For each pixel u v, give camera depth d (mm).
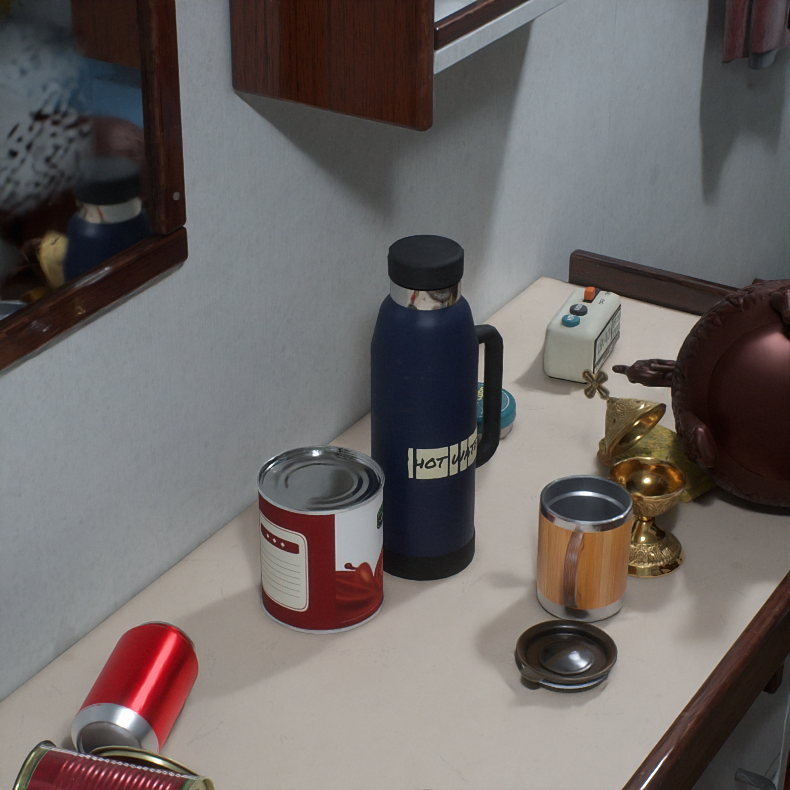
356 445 1816
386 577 1623
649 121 2302
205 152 1524
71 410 1459
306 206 1676
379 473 1554
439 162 1868
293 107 1617
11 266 1340
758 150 2672
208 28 1484
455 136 1882
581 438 1828
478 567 1637
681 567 1637
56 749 1295
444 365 1524
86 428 1481
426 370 1523
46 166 1345
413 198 1841
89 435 1487
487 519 1703
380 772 1402
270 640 1544
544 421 1857
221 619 1569
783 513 1712
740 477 1657
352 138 1714
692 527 1692
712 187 2550
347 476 1550
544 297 2096
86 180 1388
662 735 1440
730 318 1646
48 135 1339
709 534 1682
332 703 1473
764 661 1509
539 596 1583
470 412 1565
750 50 2354
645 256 2404
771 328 1629
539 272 2138
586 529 1518
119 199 1428
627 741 1434
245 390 1667
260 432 1707
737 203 2653
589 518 1594
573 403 1888
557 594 1557
